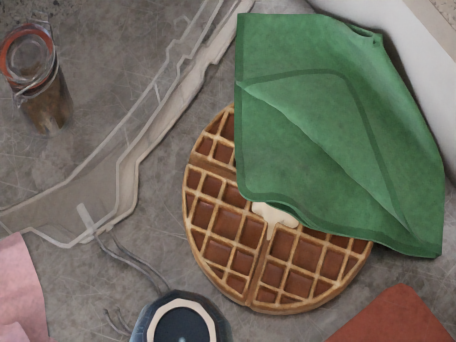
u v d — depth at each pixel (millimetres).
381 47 833
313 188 849
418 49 804
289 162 850
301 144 872
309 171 848
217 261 851
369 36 848
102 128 913
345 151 854
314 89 884
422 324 816
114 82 929
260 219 857
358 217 846
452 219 867
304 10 947
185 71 923
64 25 953
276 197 820
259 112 884
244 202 869
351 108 879
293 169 841
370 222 844
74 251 873
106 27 950
